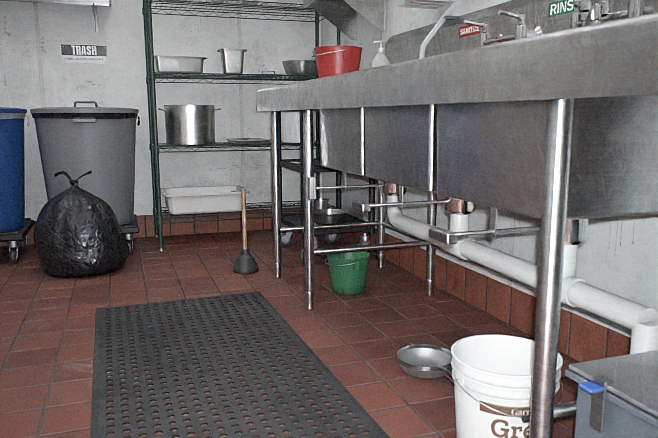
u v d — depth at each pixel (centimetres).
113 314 241.6
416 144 158.1
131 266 321.7
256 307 249.9
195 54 391.4
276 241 293.8
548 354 107.3
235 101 404.6
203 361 194.8
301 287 281.0
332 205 403.2
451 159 142.0
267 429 153.6
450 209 179.2
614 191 114.5
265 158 417.6
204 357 198.3
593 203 113.4
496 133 124.4
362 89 165.1
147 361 195.8
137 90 383.3
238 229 418.4
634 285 172.3
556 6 186.5
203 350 205.4
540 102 110.8
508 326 228.0
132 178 353.0
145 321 233.2
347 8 351.3
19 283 289.2
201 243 379.9
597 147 111.3
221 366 190.9
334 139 217.7
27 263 329.0
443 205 271.8
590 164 111.5
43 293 272.7
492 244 237.4
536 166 113.2
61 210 293.8
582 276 191.7
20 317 240.0
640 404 92.9
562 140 100.9
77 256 291.9
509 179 121.4
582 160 110.7
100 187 333.6
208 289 278.2
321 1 354.1
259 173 417.8
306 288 246.5
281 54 409.8
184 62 356.1
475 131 131.6
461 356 150.2
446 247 184.8
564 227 104.0
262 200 421.6
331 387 175.8
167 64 352.8
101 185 333.6
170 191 392.5
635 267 171.5
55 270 295.6
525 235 217.6
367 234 331.5
